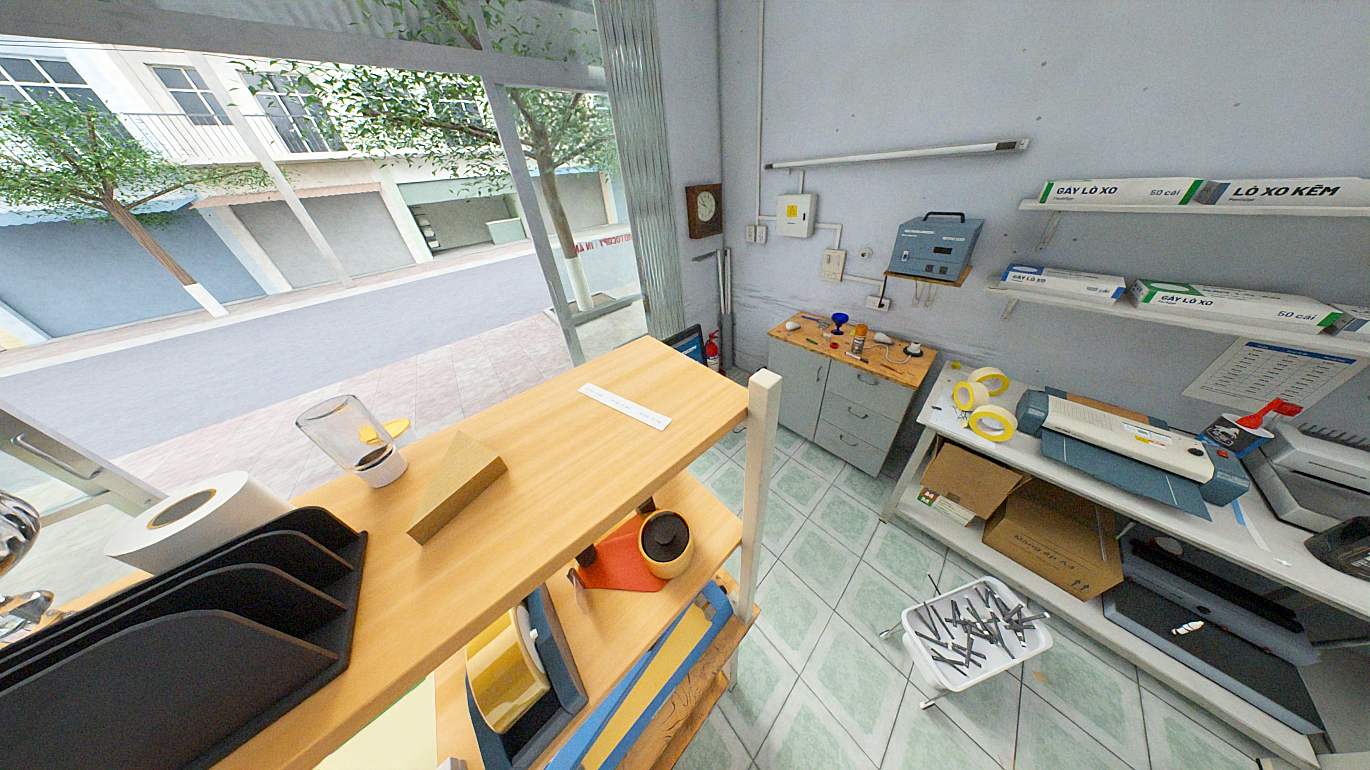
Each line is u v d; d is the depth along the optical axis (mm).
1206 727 850
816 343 1686
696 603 618
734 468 1928
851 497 1670
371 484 246
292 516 175
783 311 2242
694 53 1692
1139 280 923
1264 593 982
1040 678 986
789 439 2095
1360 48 599
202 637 108
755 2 1521
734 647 595
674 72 1653
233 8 1486
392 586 180
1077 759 834
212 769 119
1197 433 978
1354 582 590
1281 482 730
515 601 180
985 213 1196
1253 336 721
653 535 430
